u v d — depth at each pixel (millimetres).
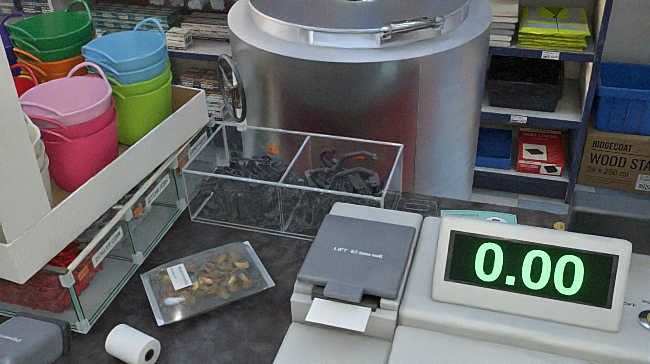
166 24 2897
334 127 1305
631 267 644
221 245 1037
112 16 2964
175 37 2756
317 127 1316
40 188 796
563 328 580
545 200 2558
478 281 601
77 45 1028
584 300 577
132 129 1041
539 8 2452
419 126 1322
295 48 1274
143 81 995
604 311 574
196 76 3038
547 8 2449
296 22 1279
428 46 1262
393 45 1262
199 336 876
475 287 602
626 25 2519
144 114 1028
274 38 1319
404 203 1116
